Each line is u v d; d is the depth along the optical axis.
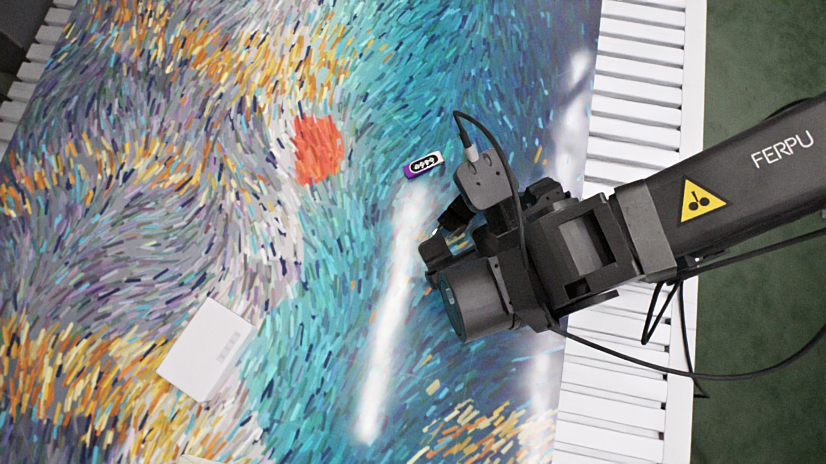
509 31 0.710
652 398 0.566
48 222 0.638
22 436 0.564
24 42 0.834
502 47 0.703
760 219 0.275
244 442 0.559
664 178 0.301
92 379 0.581
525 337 0.587
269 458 0.553
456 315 0.398
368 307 0.600
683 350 0.584
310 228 0.630
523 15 0.718
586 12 0.718
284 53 0.706
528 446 0.553
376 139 0.665
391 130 0.668
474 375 0.576
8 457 0.557
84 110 0.685
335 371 0.580
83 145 0.670
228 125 0.674
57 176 0.657
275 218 0.635
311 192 0.644
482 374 0.576
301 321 0.597
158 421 0.566
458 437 0.557
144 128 0.675
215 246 0.625
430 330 0.591
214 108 0.682
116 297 0.609
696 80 0.688
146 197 0.646
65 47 0.716
